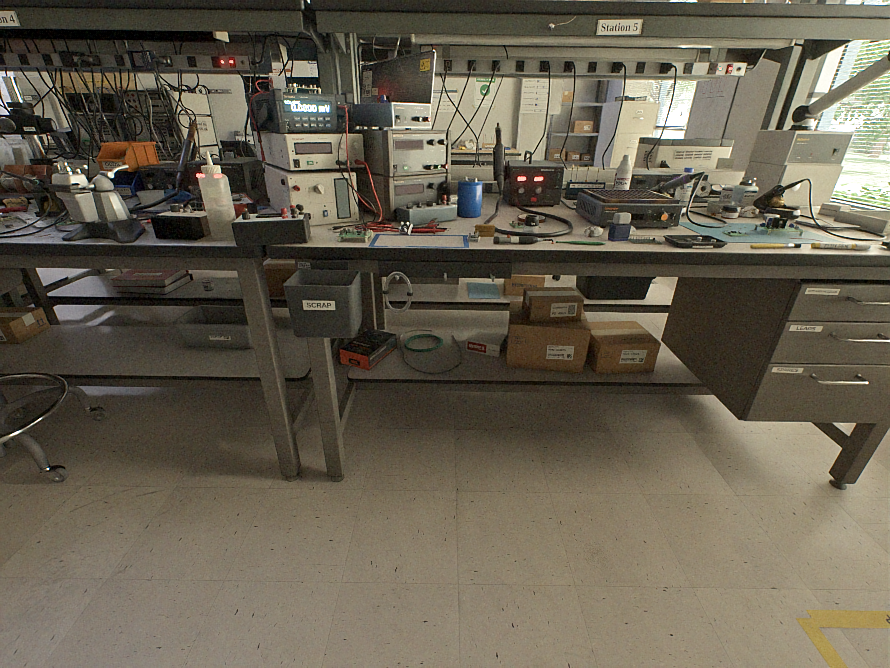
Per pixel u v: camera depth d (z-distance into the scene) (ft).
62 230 3.458
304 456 4.886
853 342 3.548
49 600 3.397
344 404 4.818
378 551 3.819
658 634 3.226
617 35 4.224
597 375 5.324
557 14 4.151
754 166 5.172
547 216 4.265
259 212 4.362
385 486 4.500
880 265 3.224
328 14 4.164
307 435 5.212
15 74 13.698
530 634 3.215
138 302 7.579
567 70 5.016
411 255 3.214
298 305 2.995
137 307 8.662
